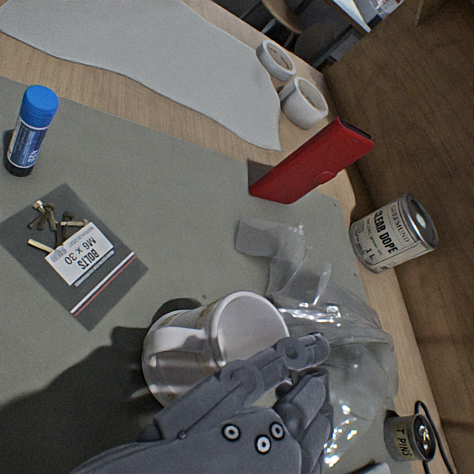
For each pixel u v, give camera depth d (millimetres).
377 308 619
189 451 135
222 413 151
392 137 772
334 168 495
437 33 718
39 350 275
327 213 640
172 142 473
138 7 568
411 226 572
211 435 142
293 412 161
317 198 641
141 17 561
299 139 706
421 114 723
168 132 482
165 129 481
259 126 632
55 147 361
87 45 457
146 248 380
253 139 601
